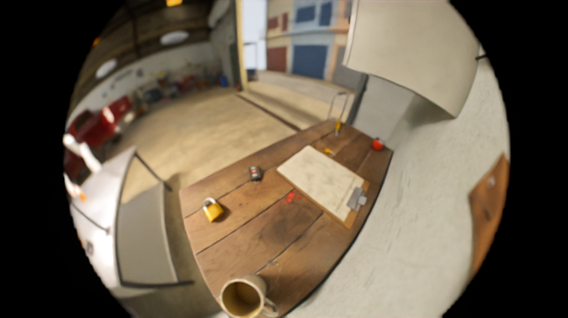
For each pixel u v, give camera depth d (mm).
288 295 168
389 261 103
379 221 235
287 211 328
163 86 4687
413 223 116
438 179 110
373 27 143
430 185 125
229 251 232
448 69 71
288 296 166
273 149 524
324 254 241
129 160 517
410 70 140
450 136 109
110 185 305
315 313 104
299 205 344
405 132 537
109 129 917
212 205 300
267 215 316
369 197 363
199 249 219
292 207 338
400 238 121
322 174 431
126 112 1508
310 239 271
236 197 348
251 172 410
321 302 127
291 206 340
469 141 55
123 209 574
